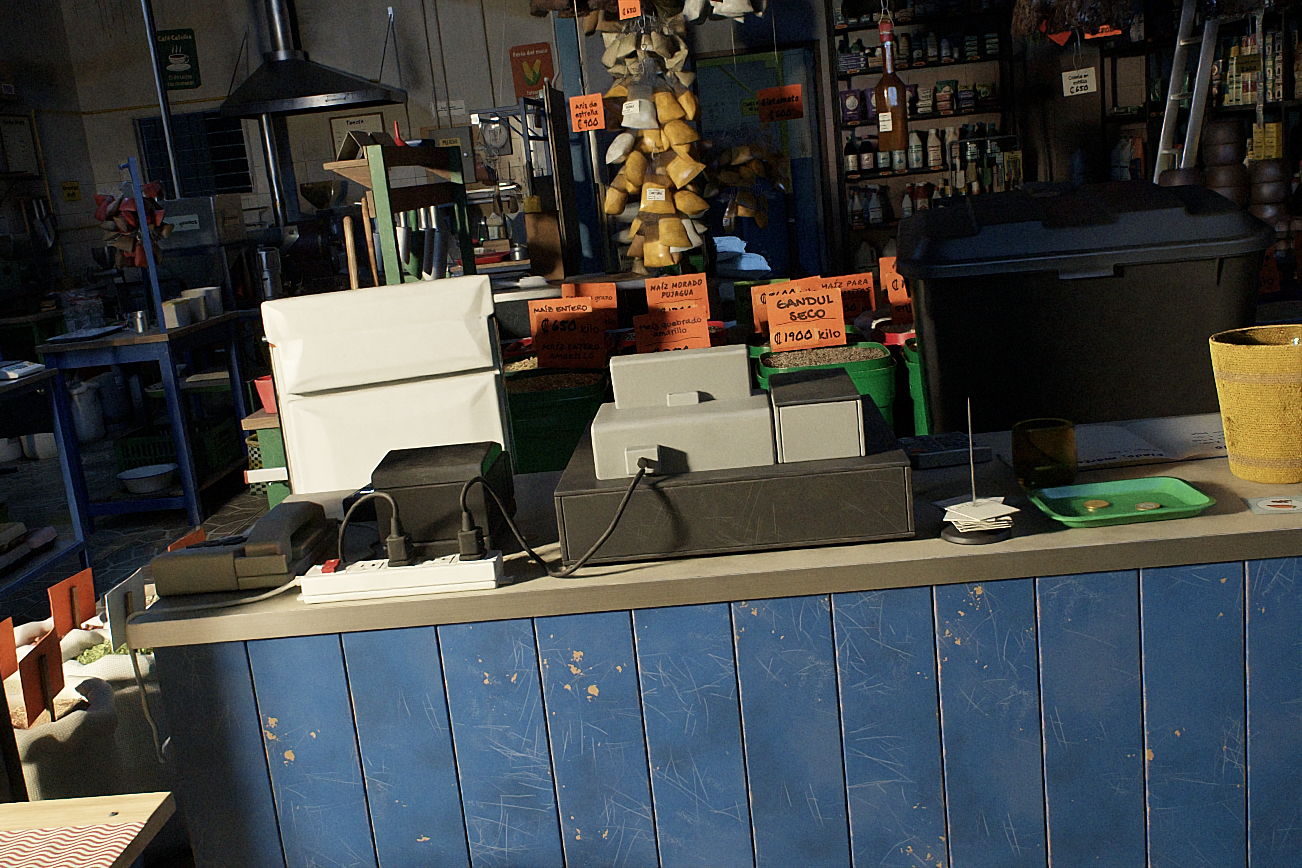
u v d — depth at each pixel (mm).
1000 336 2342
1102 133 8716
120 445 5918
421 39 9145
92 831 1201
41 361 7364
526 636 1462
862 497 1456
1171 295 2258
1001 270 2282
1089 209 2417
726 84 12618
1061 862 1485
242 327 7695
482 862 1526
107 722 1791
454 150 4309
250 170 9452
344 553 1672
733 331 4738
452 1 9078
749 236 12918
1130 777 1458
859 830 1490
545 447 3337
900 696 1453
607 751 1487
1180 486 1529
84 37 9273
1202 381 2302
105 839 1183
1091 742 1451
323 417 2856
